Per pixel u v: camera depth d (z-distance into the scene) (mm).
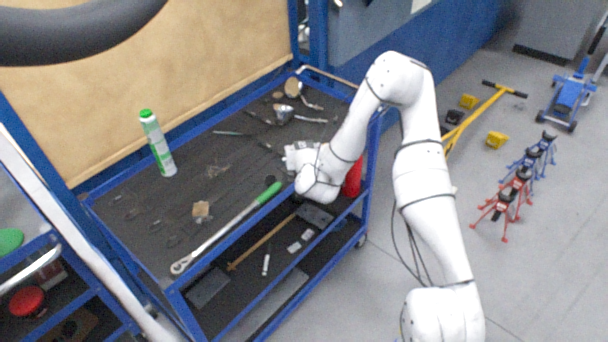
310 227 1568
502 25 3445
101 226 1224
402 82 664
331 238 1850
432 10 2193
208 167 1260
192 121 1440
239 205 1141
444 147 2290
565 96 2640
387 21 1828
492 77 3085
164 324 1757
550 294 1776
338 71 1744
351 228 1886
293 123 1407
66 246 1148
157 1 682
